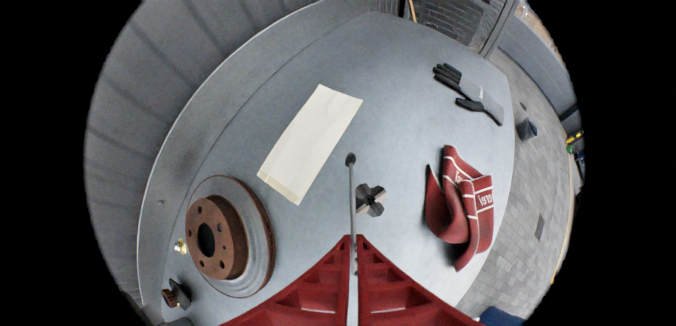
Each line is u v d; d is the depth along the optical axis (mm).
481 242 132
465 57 291
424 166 221
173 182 221
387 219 206
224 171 266
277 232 219
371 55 312
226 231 179
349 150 245
